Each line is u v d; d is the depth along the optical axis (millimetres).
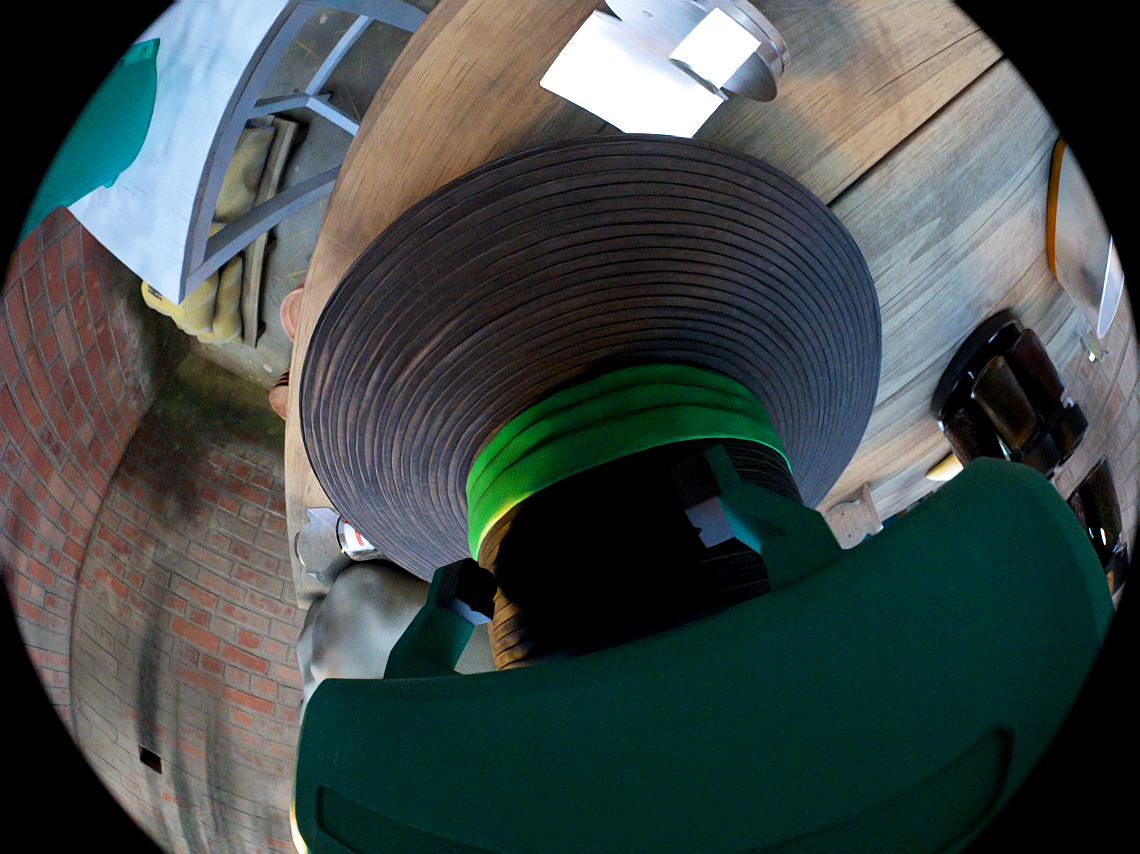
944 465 268
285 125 553
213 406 1220
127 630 465
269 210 341
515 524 122
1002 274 97
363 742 58
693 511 78
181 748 361
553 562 104
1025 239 65
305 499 304
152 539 755
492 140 101
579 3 58
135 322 645
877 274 130
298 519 345
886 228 110
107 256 334
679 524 96
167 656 572
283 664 944
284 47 100
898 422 223
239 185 574
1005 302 112
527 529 117
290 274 1038
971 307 127
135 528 700
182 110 77
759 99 63
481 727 51
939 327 147
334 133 685
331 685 81
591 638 86
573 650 86
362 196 111
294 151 690
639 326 131
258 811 416
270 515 1236
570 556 102
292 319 1006
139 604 576
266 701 796
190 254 206
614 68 79
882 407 210
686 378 137
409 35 488
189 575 833
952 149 59
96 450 532
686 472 86
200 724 513
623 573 92
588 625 88
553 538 108
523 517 121
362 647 345
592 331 130
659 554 92
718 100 84
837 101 71
